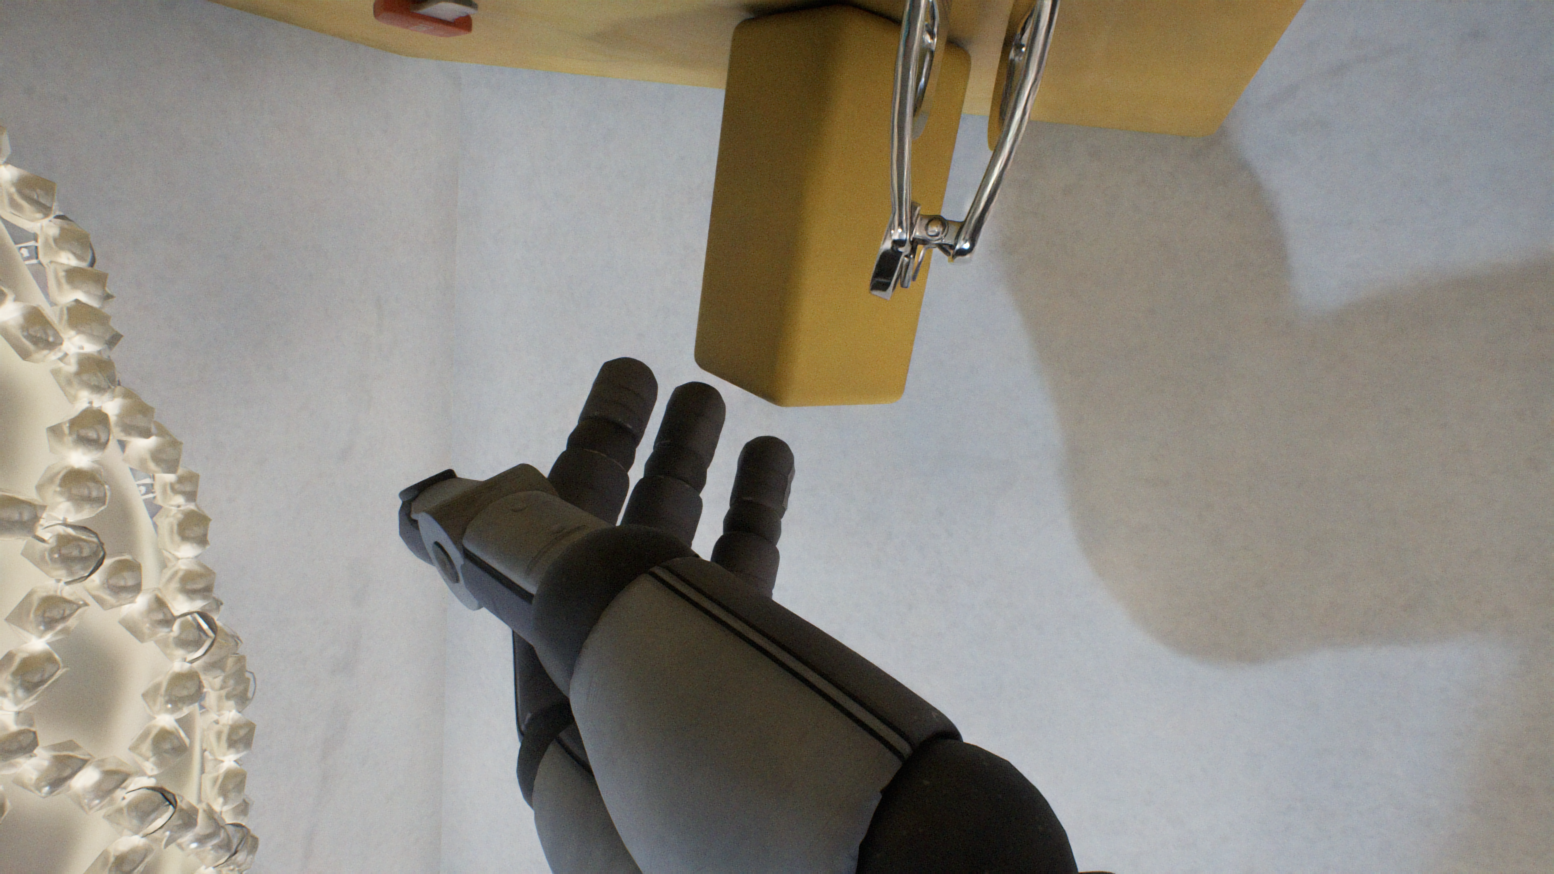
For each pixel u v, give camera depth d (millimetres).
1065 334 307
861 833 68
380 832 485
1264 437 287
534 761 114
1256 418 286
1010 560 336
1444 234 253
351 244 364
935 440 337
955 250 96
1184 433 297
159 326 299
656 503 180
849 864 68
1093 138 288
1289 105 262
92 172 268
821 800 70
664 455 188
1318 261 269
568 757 103
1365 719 294
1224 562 302
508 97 386
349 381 382
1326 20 254
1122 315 297
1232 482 294
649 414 182
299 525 377
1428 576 276
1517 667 271
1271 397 283
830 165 155
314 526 385
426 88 379
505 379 427
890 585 361
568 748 104
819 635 88
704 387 199
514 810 504
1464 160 247
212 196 304
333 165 346
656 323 381
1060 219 298
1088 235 296
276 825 410
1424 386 264
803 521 372
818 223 158
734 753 75
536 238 398
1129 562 316
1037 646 339
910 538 352
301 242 342
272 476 357
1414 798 293
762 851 70
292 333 349
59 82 254
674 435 191
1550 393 252
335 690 423
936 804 69
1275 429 285
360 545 413
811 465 364
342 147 347
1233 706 312
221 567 346
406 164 379
